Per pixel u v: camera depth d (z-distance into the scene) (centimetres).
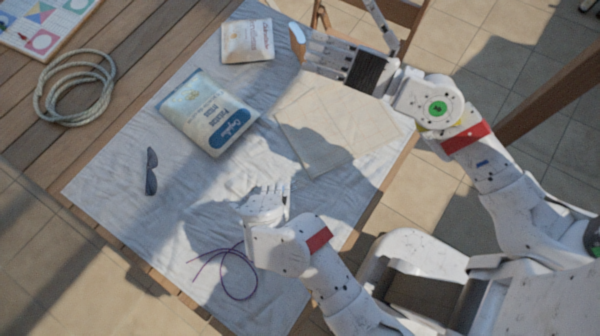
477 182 58.1
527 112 124.8
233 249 80.9
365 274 113.0
